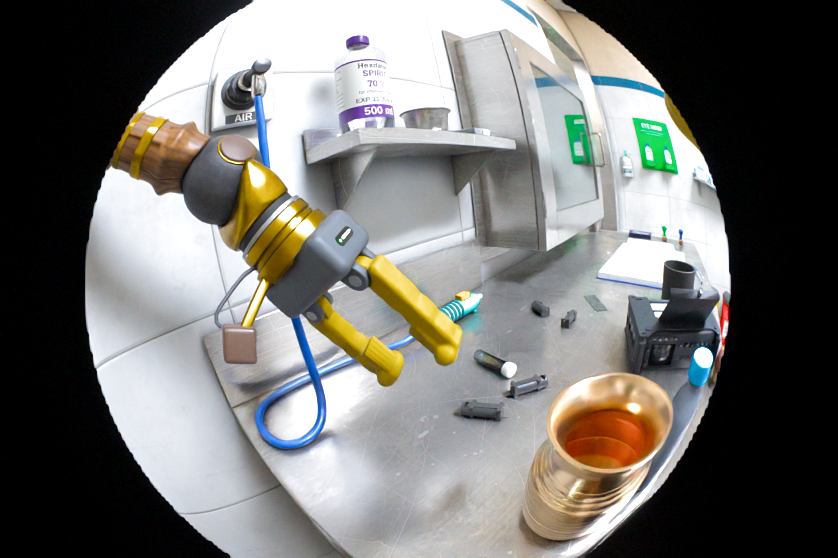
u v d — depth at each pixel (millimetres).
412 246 548
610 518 114
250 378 362
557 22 1276
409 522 186
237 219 193
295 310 239
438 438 280
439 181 574
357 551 157
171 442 279
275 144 358
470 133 426
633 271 582
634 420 150
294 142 376
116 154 111
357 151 354
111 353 214
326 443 286
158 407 272
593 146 869
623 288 538
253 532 359
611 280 588
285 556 401
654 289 499
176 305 297
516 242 636
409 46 475
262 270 204
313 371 318
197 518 269
